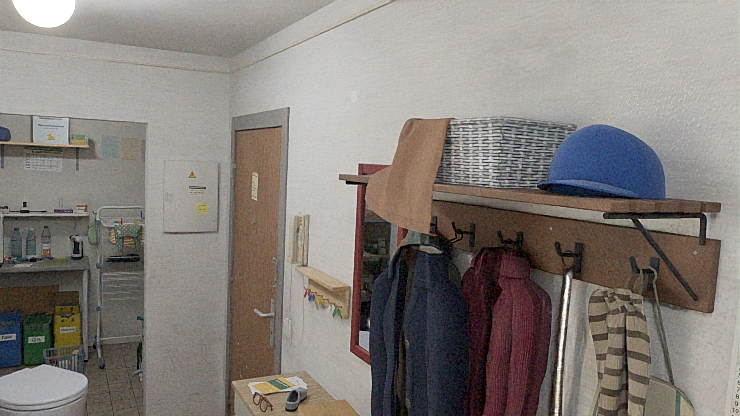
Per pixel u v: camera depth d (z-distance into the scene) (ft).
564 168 2.994
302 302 8.167
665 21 3.199
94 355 16.403
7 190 15.753
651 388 3.197
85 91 10.531
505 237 4.295
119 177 17.119
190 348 11.974
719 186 2.935
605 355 3.278
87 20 8.826
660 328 3.234
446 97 5.068
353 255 6.714
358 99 6.594
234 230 11.503
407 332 4.265
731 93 2.878
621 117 3.463
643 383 3.016
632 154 2.843
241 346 11.068
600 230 3.526
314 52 7.761
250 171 10.496
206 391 12.235
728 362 2.892
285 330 8.671
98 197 16.897
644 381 3.015
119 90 10.809
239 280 11.179
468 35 4.787
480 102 4.652
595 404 3.545
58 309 16.437
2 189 15.692
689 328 3.080
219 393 12.379
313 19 7.793
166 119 11.274
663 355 3.216
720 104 2.928
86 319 15.752
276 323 9.063
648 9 3.294
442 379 3.957
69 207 16.549
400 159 4.004
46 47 10.153
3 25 9.421
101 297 16.158
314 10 7.668
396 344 4.456
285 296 8.801
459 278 4.791
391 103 5.926
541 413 4.053
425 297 4.192
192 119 11.514
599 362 3.308
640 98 3.346
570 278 3.623
